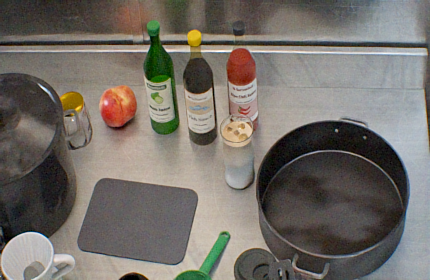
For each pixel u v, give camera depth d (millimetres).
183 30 2307
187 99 2169
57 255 1966
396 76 2289
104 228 2110
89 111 2355
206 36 2312
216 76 2352
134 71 2370
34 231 2067
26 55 2372
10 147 1990
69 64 2377
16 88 2115
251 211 2112
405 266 1980
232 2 2237
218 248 2032
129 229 2102
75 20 2321
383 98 2297
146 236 2086
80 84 2417
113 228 2108
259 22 2267
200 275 1982
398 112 2264
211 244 2064
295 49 2282
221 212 2117
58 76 2407
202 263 2003
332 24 2246
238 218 2103
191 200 2140
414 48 2251
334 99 2309
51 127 2039
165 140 2270
